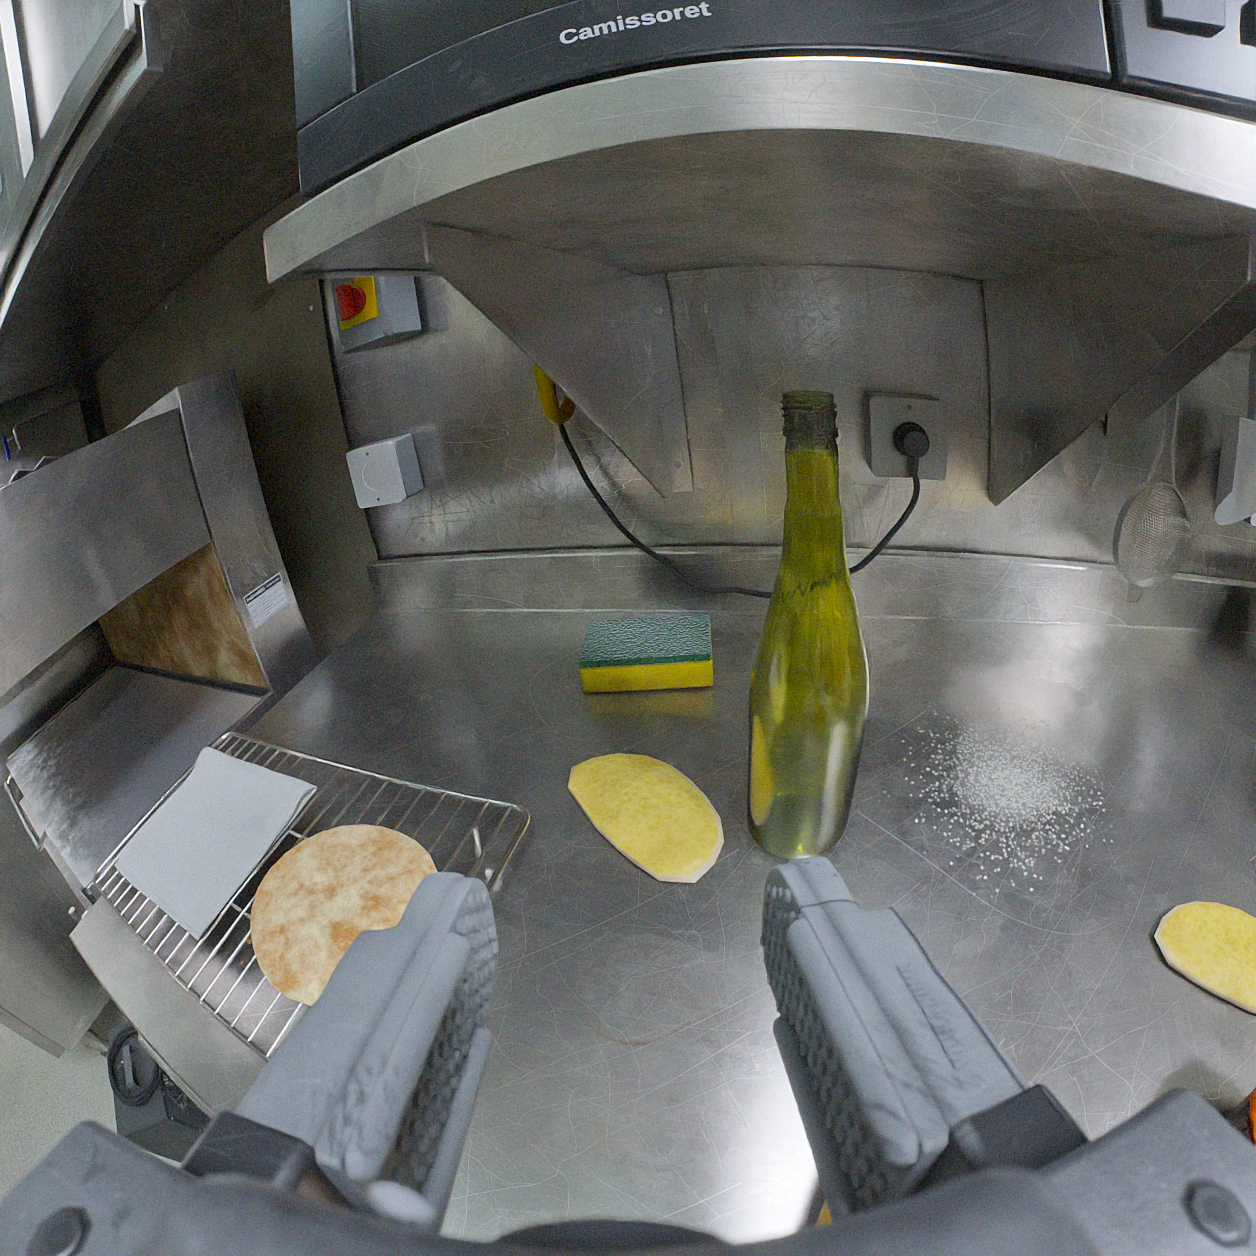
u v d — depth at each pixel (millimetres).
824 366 517
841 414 539
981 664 505
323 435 726
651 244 340
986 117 86
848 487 579
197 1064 211
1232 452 288
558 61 125
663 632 580
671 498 649
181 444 514
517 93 137
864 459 556
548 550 720
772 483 604
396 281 536
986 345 437
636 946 318
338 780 494
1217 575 416
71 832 447
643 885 361
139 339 715
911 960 57
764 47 106
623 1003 282
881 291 451
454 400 655
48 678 803
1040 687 451
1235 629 412
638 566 680
